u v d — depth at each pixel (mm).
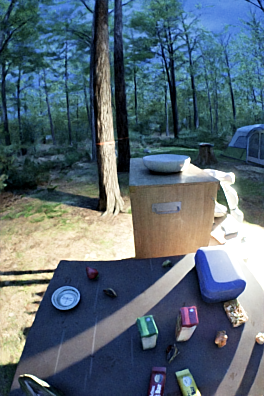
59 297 428
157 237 781
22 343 710
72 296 439
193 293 439
